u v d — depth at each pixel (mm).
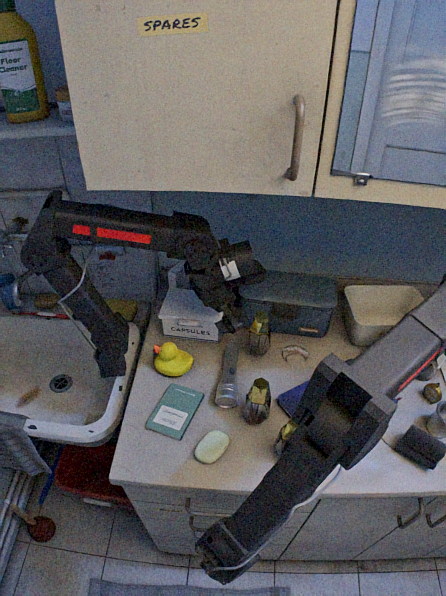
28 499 1467
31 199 970
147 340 971
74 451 1458
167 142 481
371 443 392
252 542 480
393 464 724
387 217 944
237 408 830
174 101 444
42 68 745
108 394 1141
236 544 492
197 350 948
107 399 1128
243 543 489
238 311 779
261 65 407
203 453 733
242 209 966
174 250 671
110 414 904
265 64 406
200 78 423
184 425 786
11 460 1003
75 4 367
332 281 959
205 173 508
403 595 1192
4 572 1241
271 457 746
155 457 745
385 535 978
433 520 871
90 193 951
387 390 368
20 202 978
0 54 631
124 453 749
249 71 413
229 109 447
